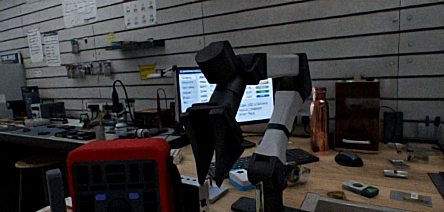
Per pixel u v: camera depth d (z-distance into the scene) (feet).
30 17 8.128
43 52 8.046
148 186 1.278
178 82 4.005
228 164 1.473
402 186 2.611
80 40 7.181
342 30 4.209
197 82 4.100
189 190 2.157
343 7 4.161
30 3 8.035
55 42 7.702
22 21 8.358
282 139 2.187
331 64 4.347
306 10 4.419
